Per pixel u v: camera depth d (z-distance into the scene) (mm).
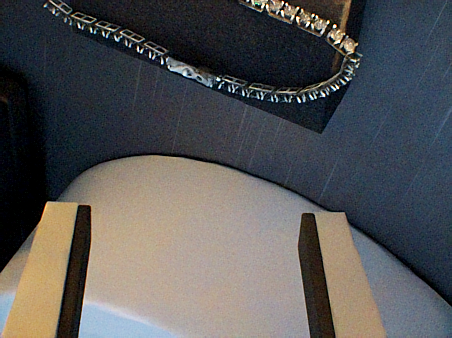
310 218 156
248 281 260
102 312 261
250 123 267
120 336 265
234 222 271
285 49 216
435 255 270
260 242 268
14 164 317
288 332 255
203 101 270
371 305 138
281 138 266
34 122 317
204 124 277
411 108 236
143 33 234
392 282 273
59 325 132
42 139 322
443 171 246
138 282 261
